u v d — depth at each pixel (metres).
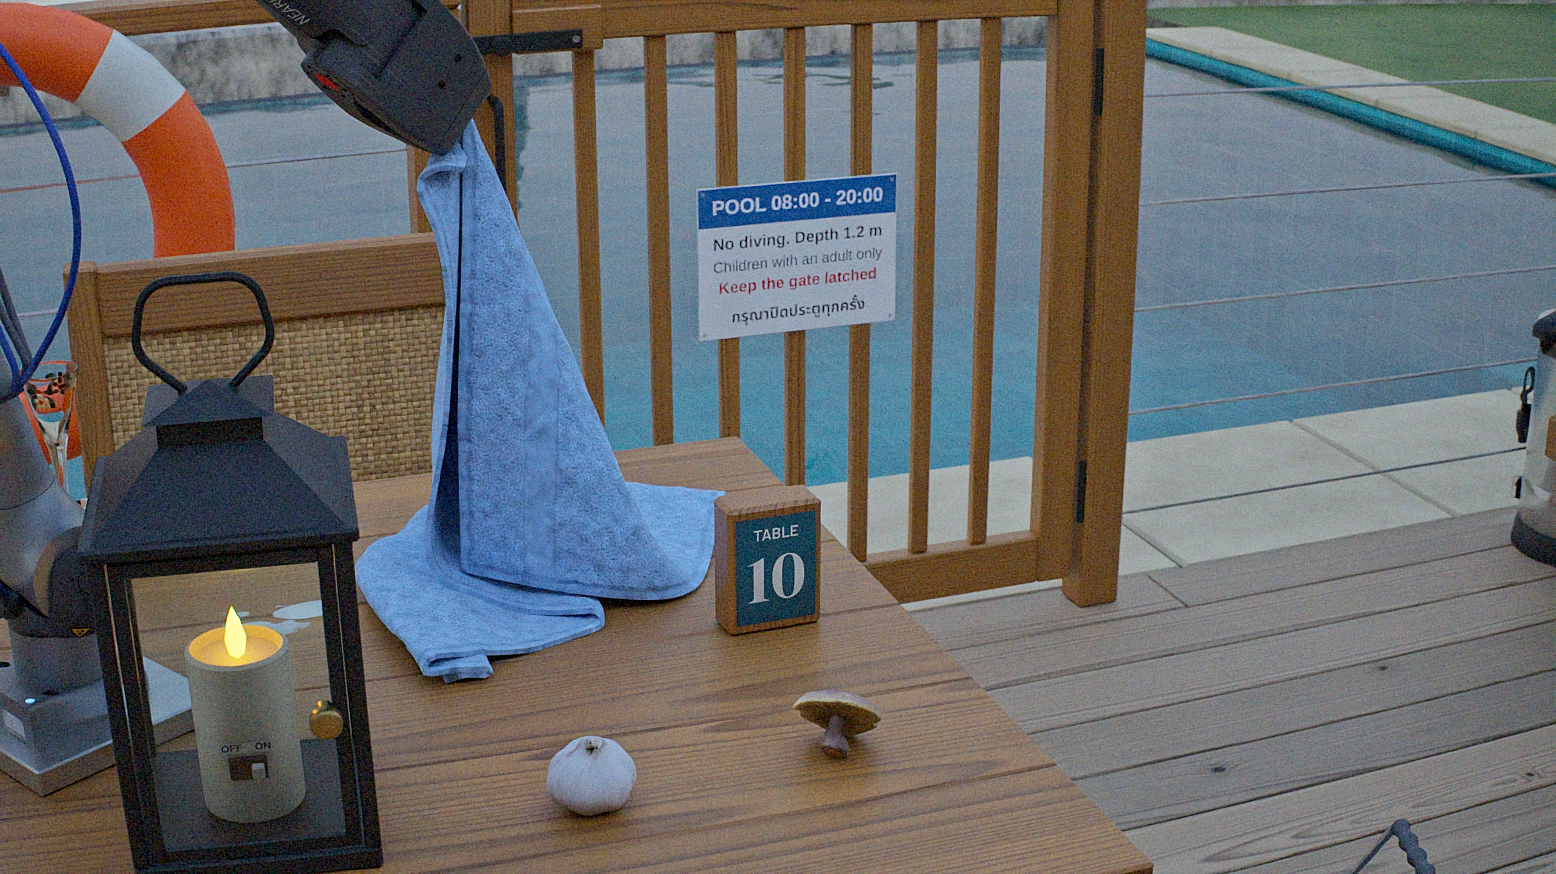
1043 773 1.188
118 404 1.908
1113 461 3.108
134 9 2.395
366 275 1.948
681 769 1.200
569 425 1.387
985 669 2.982
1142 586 3.256
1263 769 2.670
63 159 1.041
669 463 1.695
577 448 1.388
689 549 1.500
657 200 2.750
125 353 1.902
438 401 1.421
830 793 1.171
